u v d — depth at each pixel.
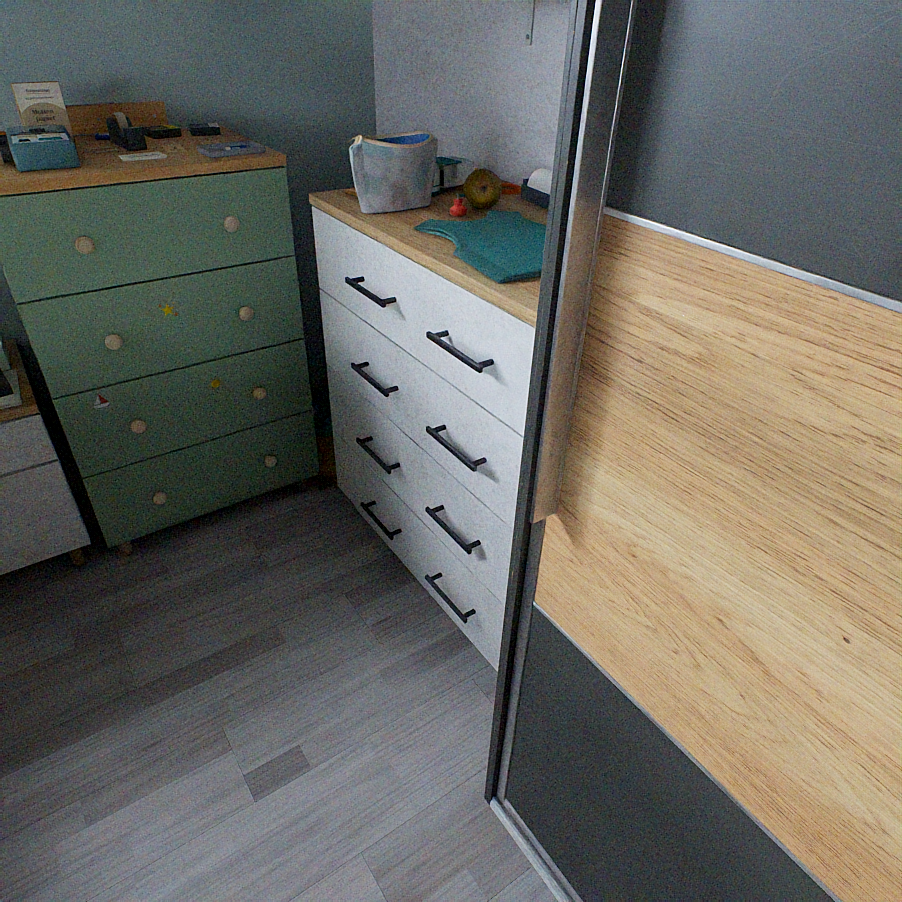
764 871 0.648
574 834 0.967
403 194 1.309
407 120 1.840
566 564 0.766
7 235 1.240
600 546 0.703
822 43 0.383
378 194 1.290
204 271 1.489
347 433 1.696
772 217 0.439
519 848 1.202
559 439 0.682
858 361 0.422
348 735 1.375
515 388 1.024
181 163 1.360
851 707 0.507
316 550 1.825
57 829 1.207
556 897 1.062
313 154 1.918
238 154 1.435
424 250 1.130
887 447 0.424
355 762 1.327
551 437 0.672
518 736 1.021
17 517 1.534
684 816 0.729
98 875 1.147
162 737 1.360
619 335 0.585
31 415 1.447
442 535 1.413
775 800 0.605
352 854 1.186
